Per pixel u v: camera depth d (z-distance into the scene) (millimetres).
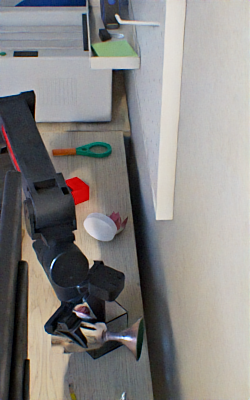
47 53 2194
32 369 1487
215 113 934
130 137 2287
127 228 1844
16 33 2406
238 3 794
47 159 1328
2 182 1587
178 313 1309
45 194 1270
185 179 1197
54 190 1278
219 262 925
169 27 1166
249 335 771
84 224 1789
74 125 2287
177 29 1169
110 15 1764
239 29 791
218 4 902
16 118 1384
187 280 1195
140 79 1643
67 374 1479
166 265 1470
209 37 965
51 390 1447
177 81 1214
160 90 1270
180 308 1282
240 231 804
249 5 745
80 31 2417
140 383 1464
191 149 1130
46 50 2312
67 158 2085
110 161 2077
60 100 2246
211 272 982
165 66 1200
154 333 1723
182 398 1278
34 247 1307
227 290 879
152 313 1761
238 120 804
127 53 1659
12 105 1404
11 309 825
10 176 1010
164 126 1256
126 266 1734
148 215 1814
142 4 1564
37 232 1285
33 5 2943
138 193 2088
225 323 895
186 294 1209
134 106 2171
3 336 781
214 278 961
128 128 2278
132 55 1652
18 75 2197
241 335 809
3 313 807
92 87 2229
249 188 759
